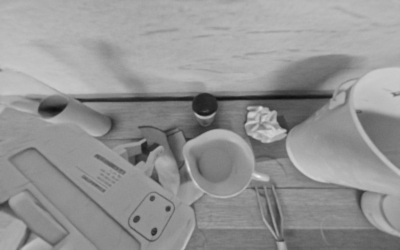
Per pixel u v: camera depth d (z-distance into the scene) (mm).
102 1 199
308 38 256
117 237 85
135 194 106
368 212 275
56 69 329
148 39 256
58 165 107
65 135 130
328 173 244
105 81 373
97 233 84
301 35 250
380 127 274
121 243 83
